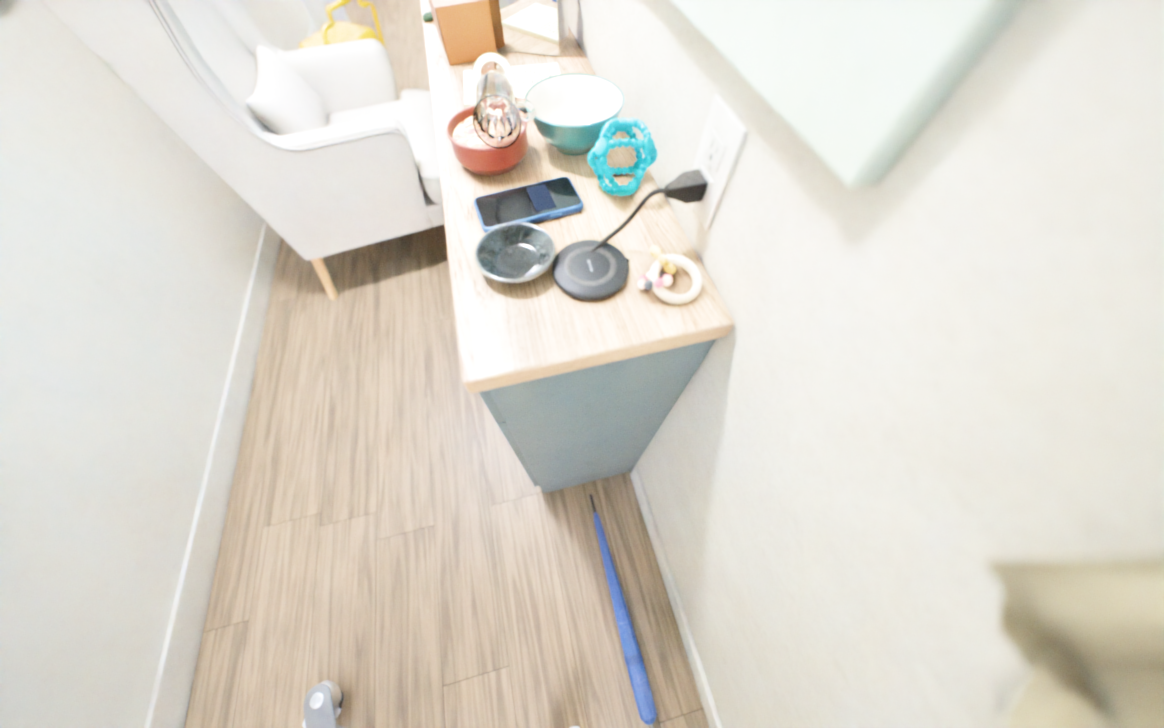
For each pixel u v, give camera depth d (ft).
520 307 1.409
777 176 1.023
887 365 0.826
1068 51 0.483
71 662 2.429
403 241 5.583
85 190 3.132
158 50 2.677
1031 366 0.587
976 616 0.754
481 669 3.109
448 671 3.105
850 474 0.998
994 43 0.549
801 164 0.935
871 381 0.874
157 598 2.997
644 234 1.592
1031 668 0.566
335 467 3.945
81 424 2.756
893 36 0.621
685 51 1.321
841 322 0.921
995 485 0.671
